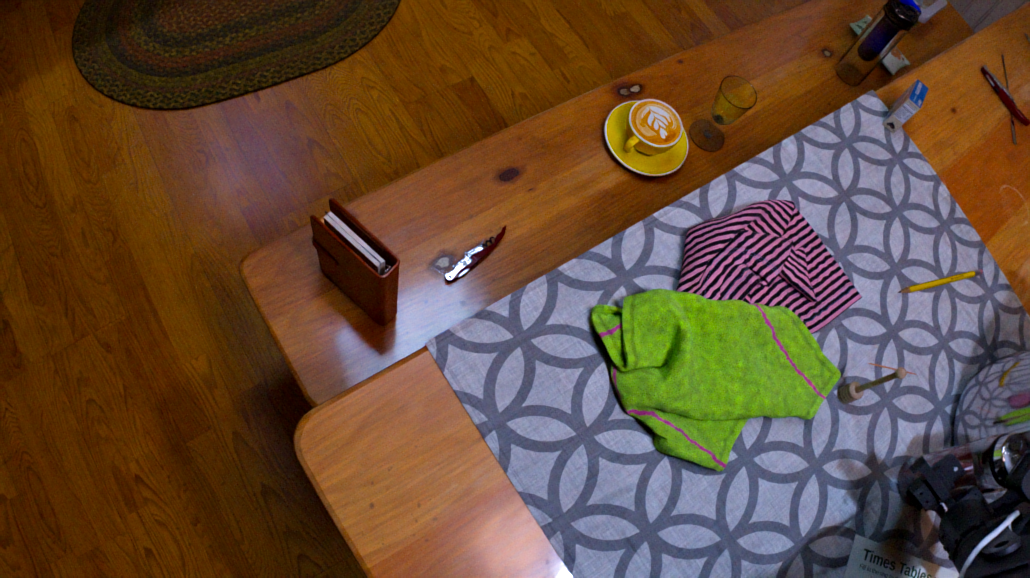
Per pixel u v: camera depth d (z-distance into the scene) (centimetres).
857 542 67.9
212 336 139.2
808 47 134.4
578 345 71.2
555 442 67.2
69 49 157.7
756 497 68.2
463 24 177.7
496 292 104.3
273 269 100.0
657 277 75.3
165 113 155.5
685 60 126.7
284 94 162.1
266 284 99.1
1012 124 96.7
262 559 125.4
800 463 70.3
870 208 84.0
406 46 172.4
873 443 72.4
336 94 164.2
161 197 148.0
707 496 67.5
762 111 125.5
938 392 76.2
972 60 100.5
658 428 67.2
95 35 159.3
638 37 185.8
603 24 185.4
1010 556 40.7
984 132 94.5
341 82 165.7
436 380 67.7
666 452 67.3
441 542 62.3
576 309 72.5
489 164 111.8
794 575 65.8
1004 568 39.2
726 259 75.0
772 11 199.8
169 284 141.5
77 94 153.6
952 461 58.0
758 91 127.2
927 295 80.9
